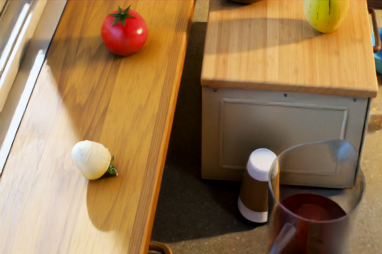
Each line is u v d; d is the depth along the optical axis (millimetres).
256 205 1166
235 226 1198
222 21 1213
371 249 1164
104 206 915
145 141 989
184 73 1447
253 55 1156
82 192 930
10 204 916
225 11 1232
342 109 1138
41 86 1062
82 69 1086
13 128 1005
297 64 1142
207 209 1222
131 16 1082
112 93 1052
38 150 978
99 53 1111
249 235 1186
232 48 1167
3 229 889
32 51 1115
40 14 1169
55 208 912
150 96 1047
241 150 1209
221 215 1213
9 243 875
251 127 1178
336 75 1125
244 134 1188
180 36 1137
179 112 1374
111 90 1056
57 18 1169
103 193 929
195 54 1485
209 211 1219
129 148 980
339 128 1163
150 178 946
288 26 1205
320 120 1157
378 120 1360
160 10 1181
